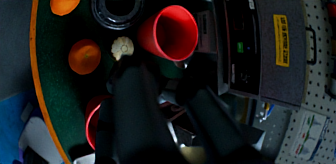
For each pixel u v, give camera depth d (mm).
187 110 77
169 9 256
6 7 297
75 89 253
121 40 271
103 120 115
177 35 328
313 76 310
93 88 279
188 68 433
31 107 609
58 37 207
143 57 338
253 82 285
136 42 319
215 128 60
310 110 337
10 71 499
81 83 260
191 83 80
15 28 448
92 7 220
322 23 215
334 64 196
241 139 52
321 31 231
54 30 197
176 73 409
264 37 237
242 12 254
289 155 423
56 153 636
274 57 232
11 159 481
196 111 71
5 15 322
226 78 355
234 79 323
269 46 235
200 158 570
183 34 316
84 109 272
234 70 317
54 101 226
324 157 257
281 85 233
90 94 276
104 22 246
